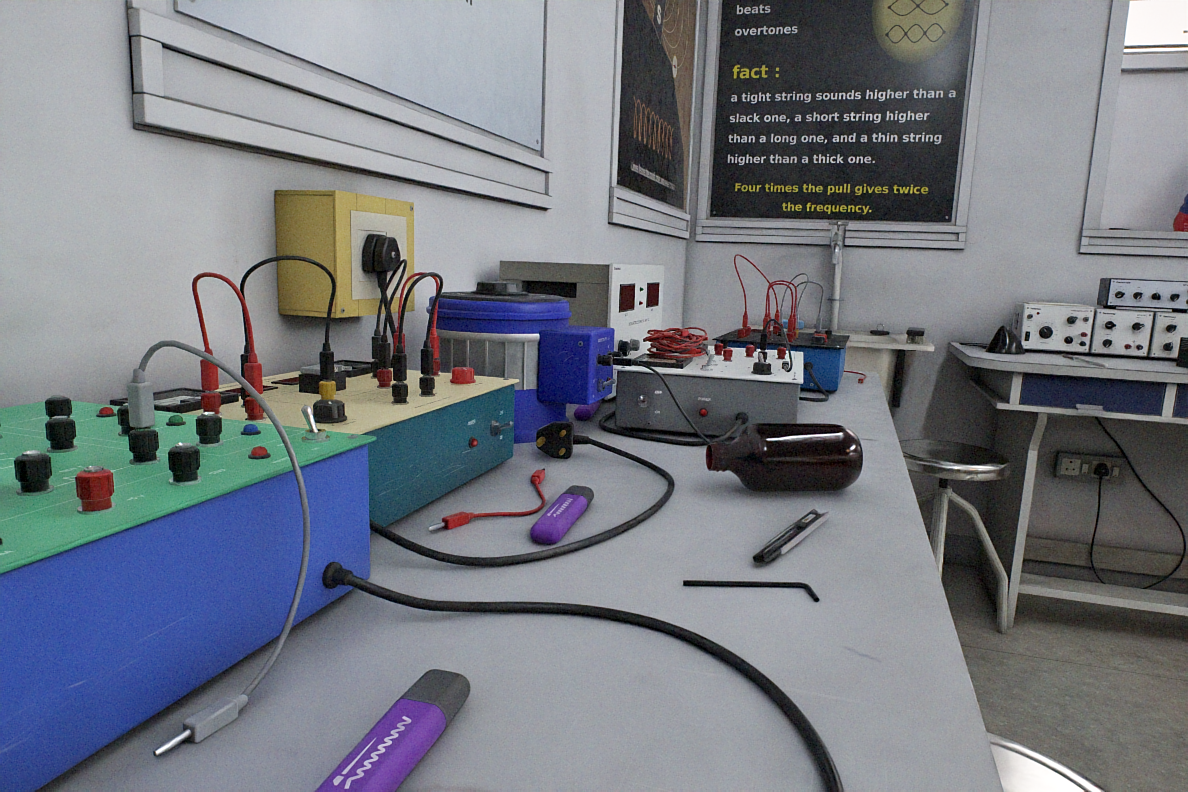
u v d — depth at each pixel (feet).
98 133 1.845
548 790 0.973
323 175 2.650
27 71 1.670
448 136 3.352
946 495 6.347
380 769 0.926
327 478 1.379
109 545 0.965
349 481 1.444
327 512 1.388
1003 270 7.754
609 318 3.612
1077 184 7.442
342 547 1.440
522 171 4.192
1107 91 7.228
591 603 1.517
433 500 2.122
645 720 1.132
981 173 7.676
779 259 8.389
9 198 1.660
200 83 2.099
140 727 1.065
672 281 8.116
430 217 3.351
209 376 1.751
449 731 1.087
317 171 2.619
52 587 0.896
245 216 2.324
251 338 1.703
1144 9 8.060
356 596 1.507
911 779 1.019
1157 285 6.817
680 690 1.217
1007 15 7.393
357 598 1.498
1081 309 6.972
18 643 0.862
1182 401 6.040
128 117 1.917
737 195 8.400
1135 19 8.098
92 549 0.943
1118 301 6.934
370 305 2.593
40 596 0.883
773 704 1.186
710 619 1.467
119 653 0.992
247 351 1.867
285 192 2.418
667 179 7.440
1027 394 6.366
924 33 7.618
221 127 2.151
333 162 2.637
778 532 1.969
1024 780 2.237
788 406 2.895
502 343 2.755
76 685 0.936
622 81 5.784
